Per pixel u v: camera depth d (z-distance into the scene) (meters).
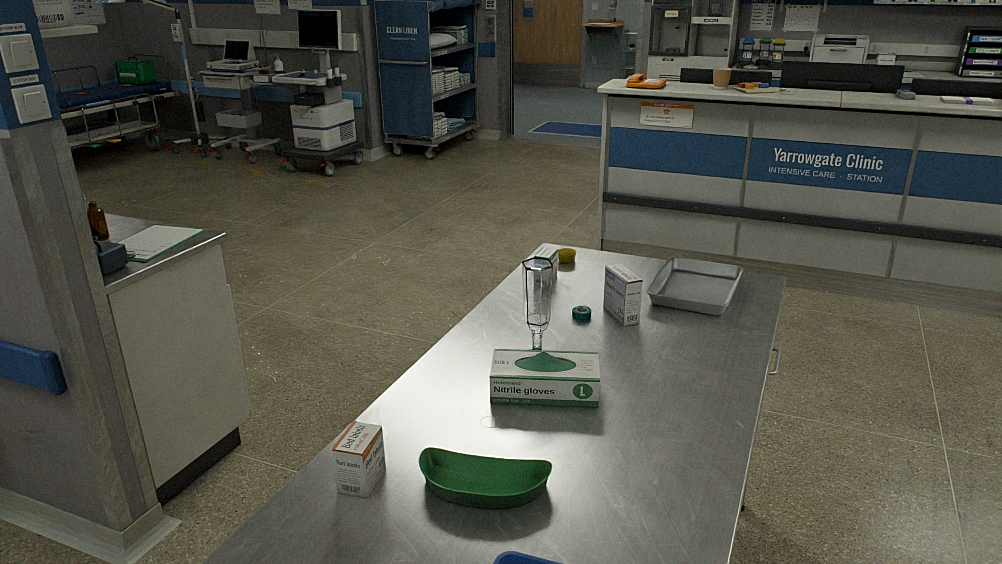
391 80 6.916
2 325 2.201
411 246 5.001
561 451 1.476
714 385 1.698
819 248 4.169
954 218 3.841
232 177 6.631
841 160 3.951
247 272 4.608
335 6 6.699
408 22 6.623
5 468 2.527
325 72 6.612
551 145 7.655
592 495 1.355
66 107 6.572
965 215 3.815
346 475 1.343
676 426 1.551
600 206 4.600
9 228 2.007
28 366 2.169
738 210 4.247
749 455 1.460
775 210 4.186
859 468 2.799
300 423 3.102
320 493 1.366
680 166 4.307
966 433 2.997
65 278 2.059
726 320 2.001
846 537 2.468
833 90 4.075
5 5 1.802
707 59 6.429
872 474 2.766
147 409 2.479
